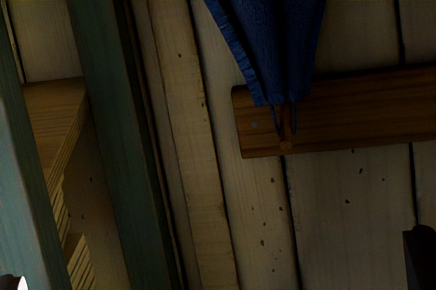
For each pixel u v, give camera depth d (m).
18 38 1.123
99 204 1.190
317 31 0.995
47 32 1.112
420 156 1.077
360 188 1.108
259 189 1.135
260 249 1.167
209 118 1.104
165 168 1.151
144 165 1.104
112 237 1.205
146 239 1.143
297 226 1.144
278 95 1.019
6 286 0.126
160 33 1.074
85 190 1.186
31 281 0.763
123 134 1.093
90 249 1.219
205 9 1.061
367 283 1.155
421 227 0.117
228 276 1.182
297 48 0.993
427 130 1.046
